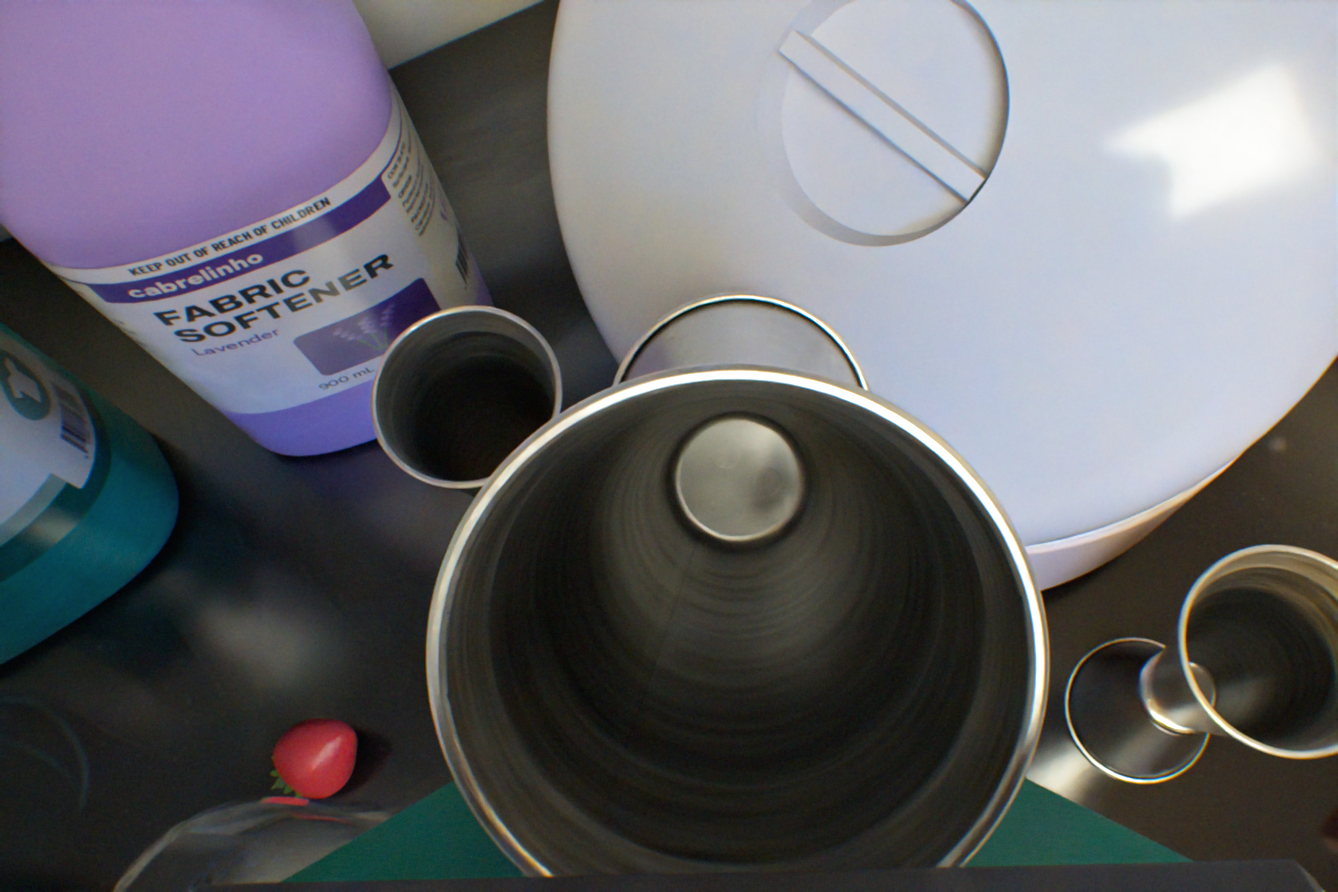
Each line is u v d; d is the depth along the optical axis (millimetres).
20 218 275
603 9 284
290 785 380
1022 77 235
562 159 301
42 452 342
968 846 98
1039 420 254
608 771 115
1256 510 408
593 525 134
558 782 109
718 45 263
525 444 94
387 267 335
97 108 255
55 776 403
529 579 115
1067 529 268
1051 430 254
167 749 403
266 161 277
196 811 397
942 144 246
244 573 420
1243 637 328
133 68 252
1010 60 235
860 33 255
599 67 287
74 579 391
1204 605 314
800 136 265
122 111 257
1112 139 232
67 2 238
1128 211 234
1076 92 232
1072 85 232
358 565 419
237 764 401
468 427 358
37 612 394
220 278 307
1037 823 112
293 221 298
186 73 256
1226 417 244
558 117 300
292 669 409
